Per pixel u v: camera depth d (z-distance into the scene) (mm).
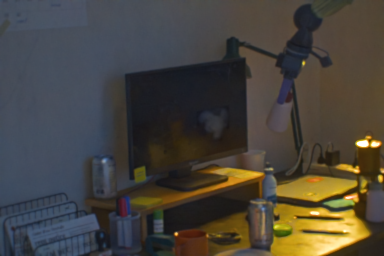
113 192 2765
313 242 2610
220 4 3225
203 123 2945
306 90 3628
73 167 2803
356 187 3162
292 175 3433
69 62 2760
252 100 3394
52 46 2710
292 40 2559
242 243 2621
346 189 3110
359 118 3592
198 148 2939
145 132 2774
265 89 3444
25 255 2537
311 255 2496
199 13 3152
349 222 2797
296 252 2525
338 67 3621
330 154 3371
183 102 2874
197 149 2936
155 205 2690
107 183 2751
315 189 3118
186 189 2838
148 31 2985
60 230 2537
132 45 2939
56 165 2756
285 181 3343
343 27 3582
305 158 3659
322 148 3721
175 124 2859
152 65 3010
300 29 2539
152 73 2773
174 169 2873
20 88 2640
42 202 2729
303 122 3631
